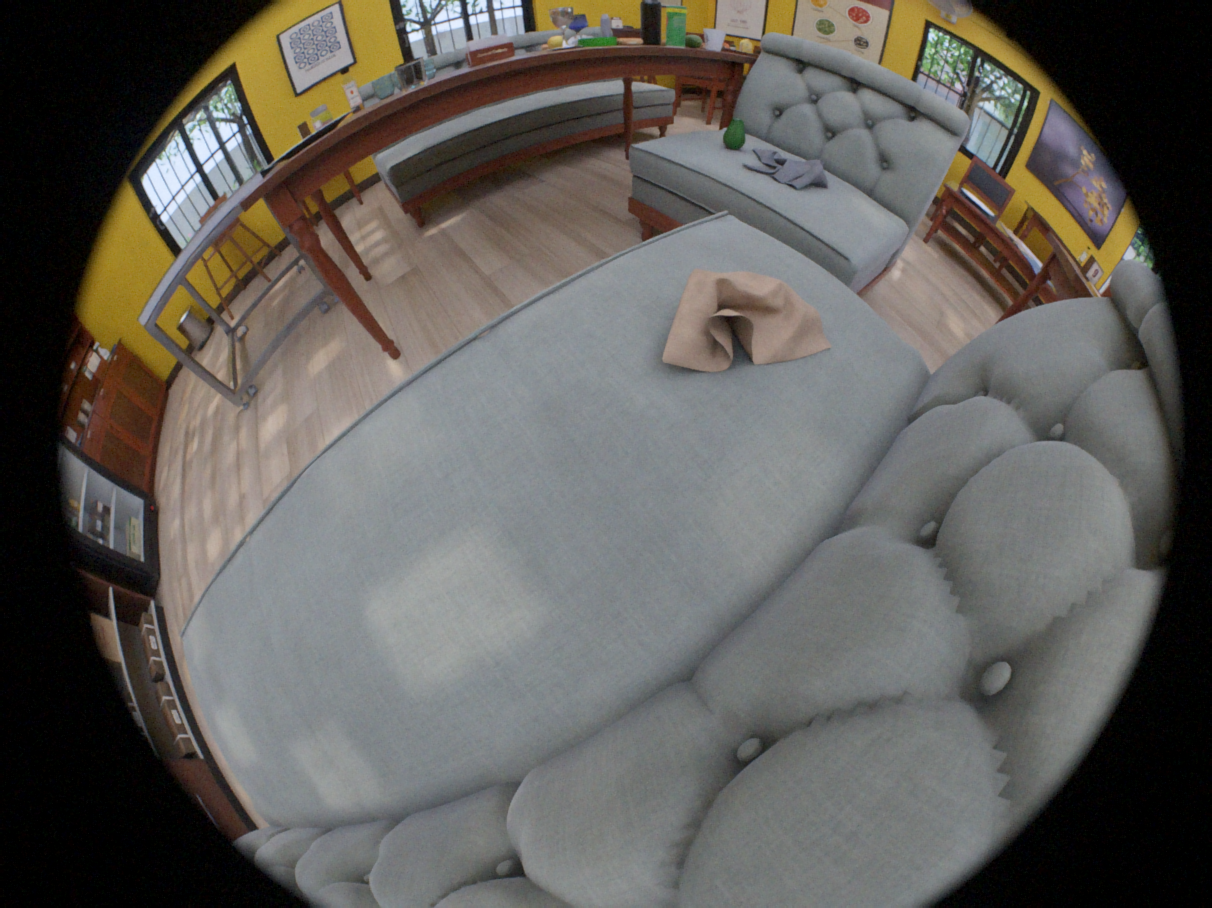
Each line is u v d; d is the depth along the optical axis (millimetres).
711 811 109
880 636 146
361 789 192
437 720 255
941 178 498
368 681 265
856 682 135
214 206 725
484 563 330
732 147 742
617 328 454
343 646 280
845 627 176
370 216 1520
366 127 389
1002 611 91
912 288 1131
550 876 83
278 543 339
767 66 636
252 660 244
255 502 772
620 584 330
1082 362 100
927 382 434
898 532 249
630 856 90
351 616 293
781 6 1059
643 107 1425
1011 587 92
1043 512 93
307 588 308
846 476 366
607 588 327
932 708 86
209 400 1003
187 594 557
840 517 356
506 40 584
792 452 374
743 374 412
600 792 158
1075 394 109
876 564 206
